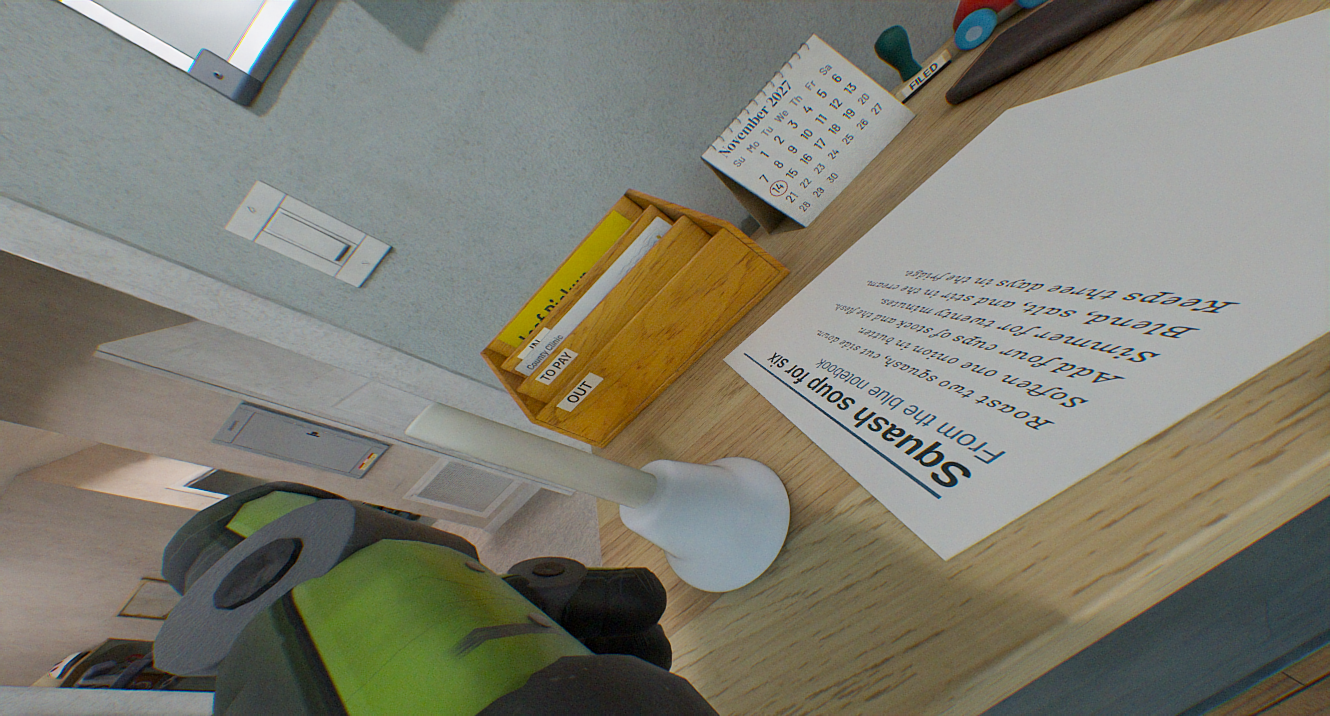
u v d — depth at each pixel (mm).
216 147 335
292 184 359
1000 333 147
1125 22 218
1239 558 176
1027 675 98
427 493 2610
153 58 303
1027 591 97
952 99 294
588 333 348
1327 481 83
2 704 646
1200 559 87
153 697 737
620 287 335
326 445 2231
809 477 169
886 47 357
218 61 301
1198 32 175
